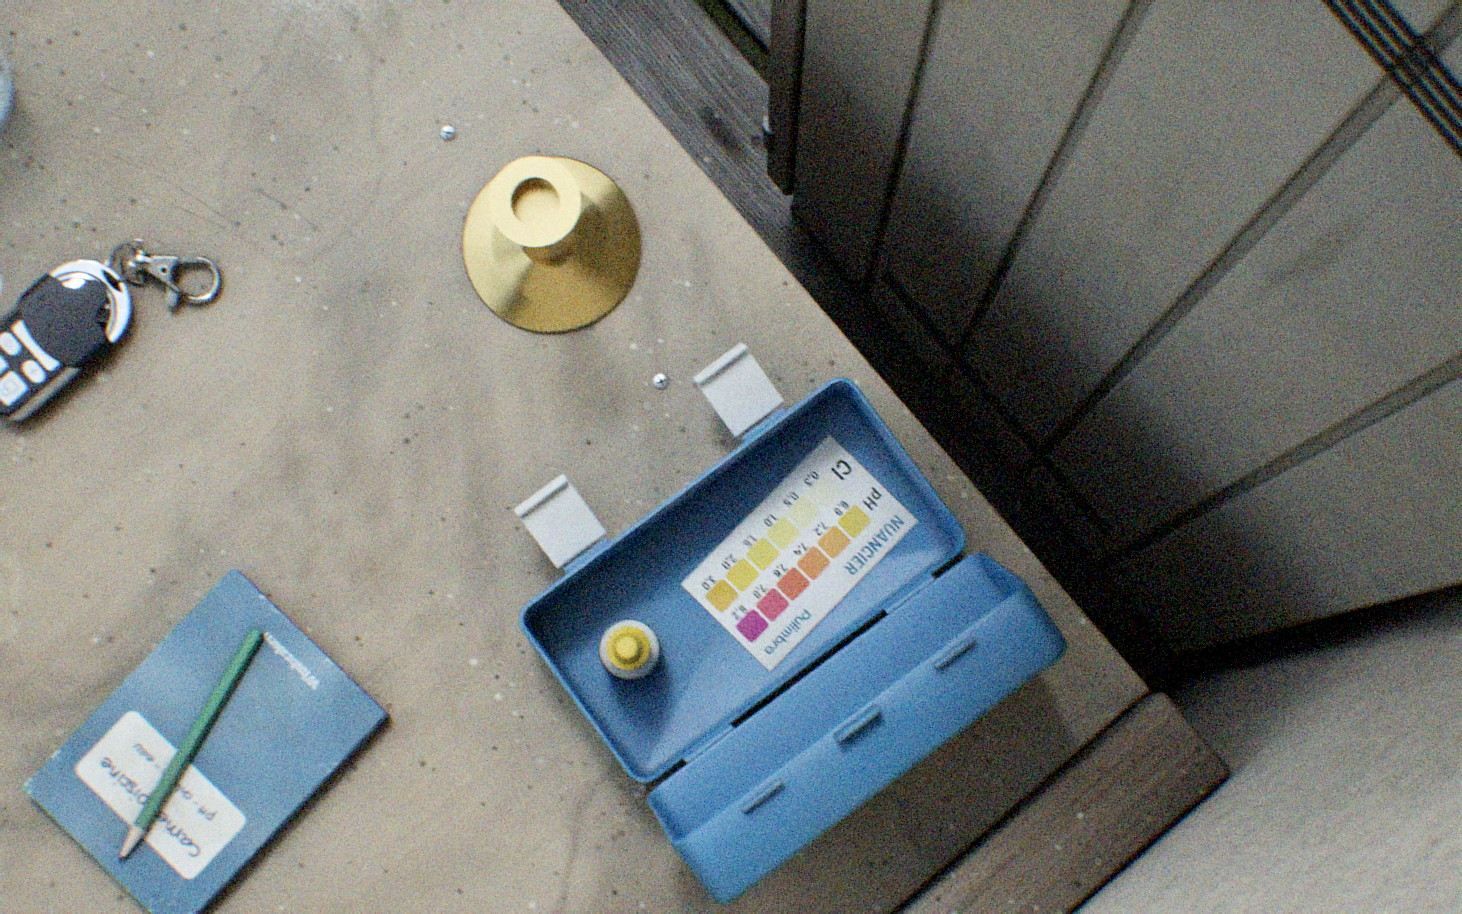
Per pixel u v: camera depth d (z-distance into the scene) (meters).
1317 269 1.293
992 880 1.737
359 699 1.777
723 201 1.808
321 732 1.776
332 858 1.783
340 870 1.783
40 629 1.793
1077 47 1.364
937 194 1.905
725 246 1.807
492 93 1.813
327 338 1.804
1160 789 1.740
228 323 1.804
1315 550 1.713
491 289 1.800
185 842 1.772
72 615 1.793
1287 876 1.301
